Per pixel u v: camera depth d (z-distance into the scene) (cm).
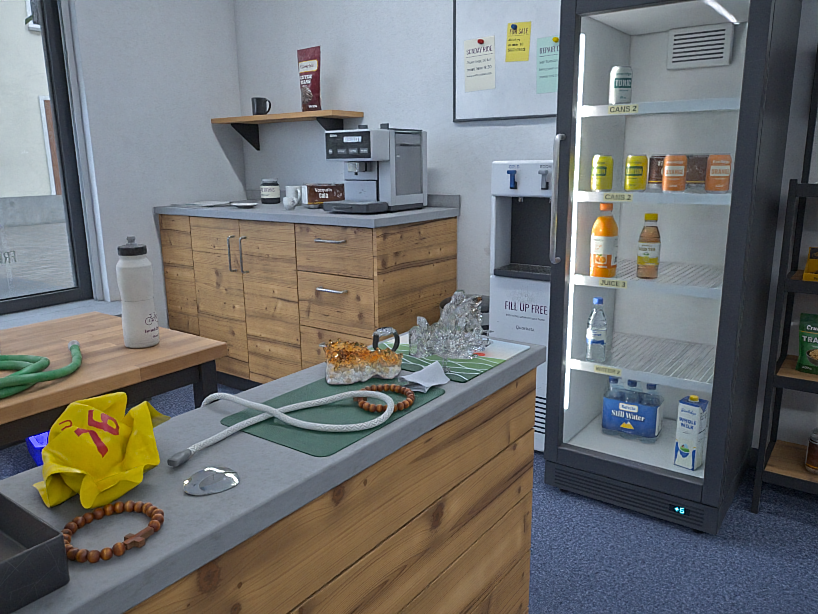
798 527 201.7
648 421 223.9
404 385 85.5
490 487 97.3
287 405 80.4
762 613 164.0
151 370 131.1
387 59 303.2
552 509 214.0
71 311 299.6
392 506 76.7
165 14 325.0
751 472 237.1
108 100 307.0
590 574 180.3
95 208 311.5
